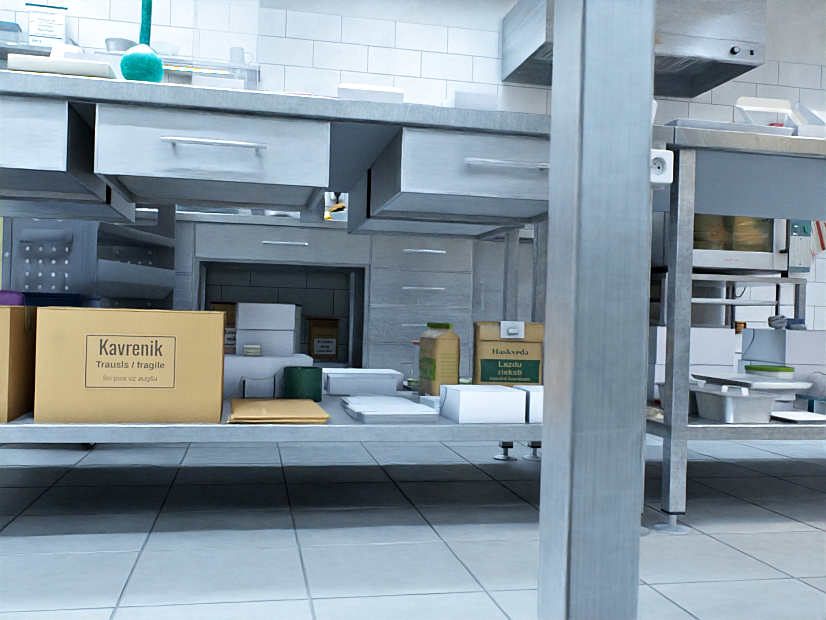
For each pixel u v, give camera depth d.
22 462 2.385
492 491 2.173
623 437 0.357
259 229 3.671
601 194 0.354
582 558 0.353
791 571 1.541
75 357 1.570
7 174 1.684
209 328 1.623
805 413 2.015
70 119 1.560
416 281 3.822
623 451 0.357
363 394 2.125
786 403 2.111
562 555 0.356
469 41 4.557
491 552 1.608
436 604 1.309
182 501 1.959
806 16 5.001
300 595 1.332
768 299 4.958
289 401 1.912
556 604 0.361
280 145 1.619
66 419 1.568
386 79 4.462
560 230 0.369
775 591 1.421
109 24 4.165
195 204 1.997
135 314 1.593
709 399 1.920
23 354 1.646
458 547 1.636
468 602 1.323
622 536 0.357
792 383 2.042
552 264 0.377
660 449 2.977
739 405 1.856
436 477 2.340
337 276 4.416
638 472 0.358
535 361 2.027
